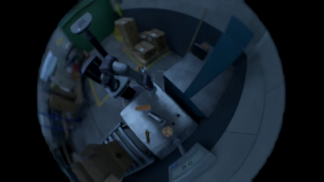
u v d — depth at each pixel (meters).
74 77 1.194
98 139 1.310
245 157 0.074
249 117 0.182
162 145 0.575
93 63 0.415
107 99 1.583
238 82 0.482
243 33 0.064
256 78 0.223
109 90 0.600
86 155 0.310
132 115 0.658
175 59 1.775
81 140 1.260
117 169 0.300
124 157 0.481
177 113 0.645
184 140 0.645
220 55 0.186
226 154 0.172
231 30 0.090
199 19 0.669
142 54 1.458
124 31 1.129
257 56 0.226
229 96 0.521
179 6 0.640
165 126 0.621
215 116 0.531
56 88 0.490
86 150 0.287
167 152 0.619
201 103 0.654
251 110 0.189
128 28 1.080
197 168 0.176
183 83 0.715
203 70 0.310
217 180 0.090
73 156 0.714
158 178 0.319
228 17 0.311
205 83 0.360
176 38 1.372
